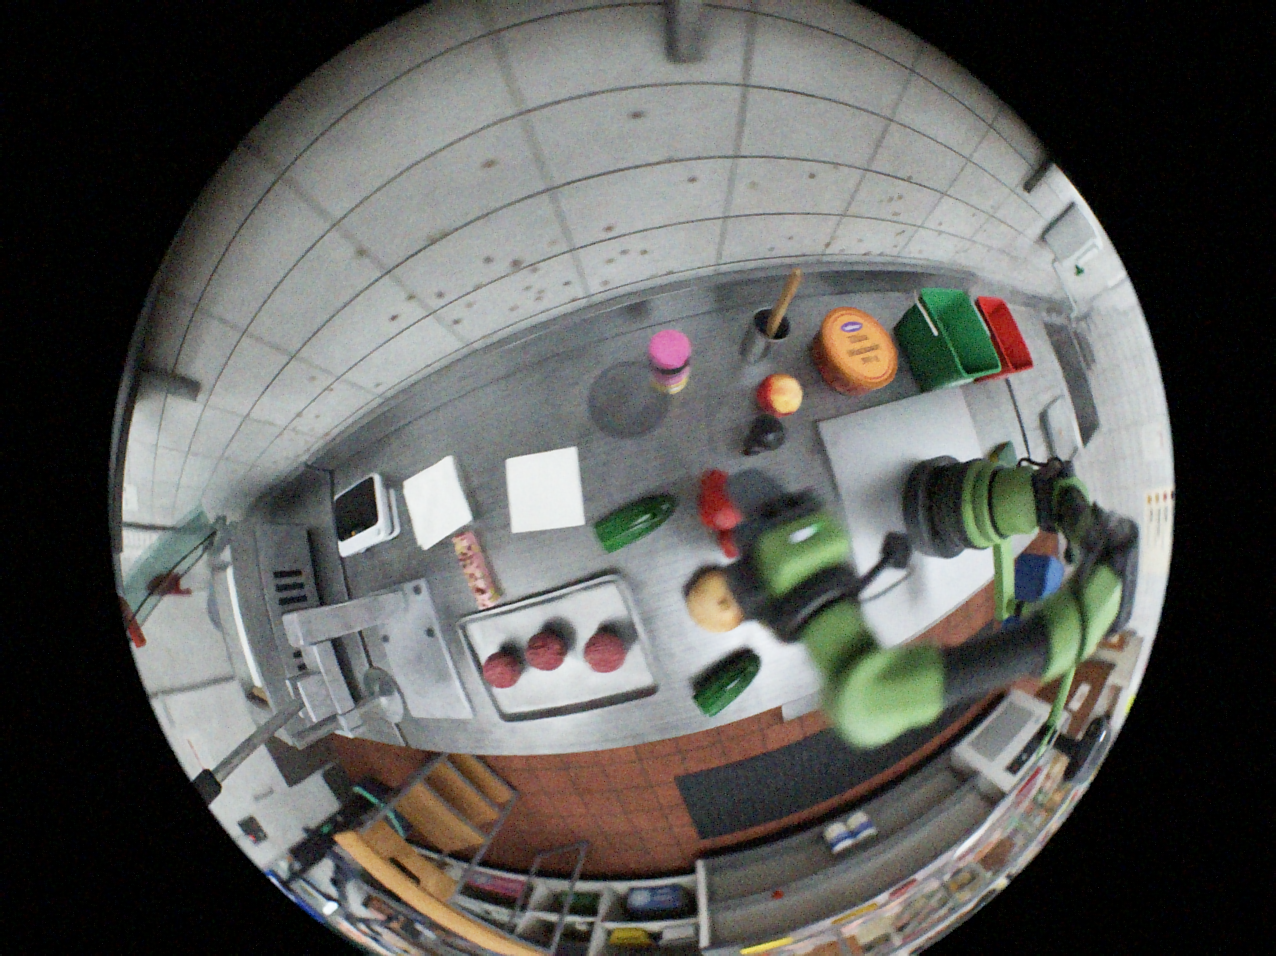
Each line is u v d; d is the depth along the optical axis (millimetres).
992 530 277
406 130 96
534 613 496
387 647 499
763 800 1223
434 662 489
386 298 274
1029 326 458
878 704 116
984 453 456
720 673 444
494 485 521
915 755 1151
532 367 533
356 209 143
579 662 485
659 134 188
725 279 439
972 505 308
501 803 1319
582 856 1115
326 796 1004
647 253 370
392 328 326
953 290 355
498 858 1268
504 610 478
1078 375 461
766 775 1241
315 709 220
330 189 101
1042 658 58
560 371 529
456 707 480
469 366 464
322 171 77
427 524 502
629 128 176
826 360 452
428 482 508
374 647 518
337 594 535
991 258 326
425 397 491
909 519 434
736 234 357
